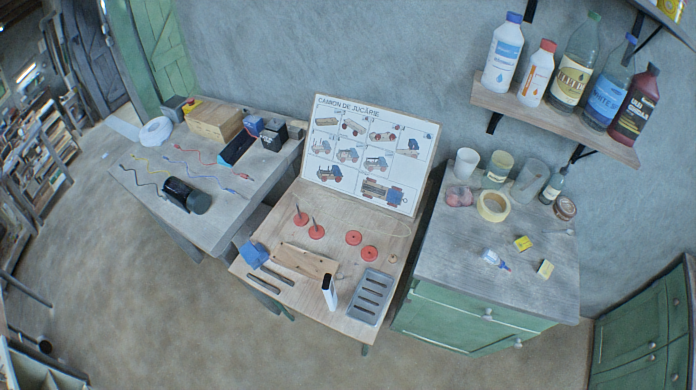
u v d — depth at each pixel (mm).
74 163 2120
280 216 864
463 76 697
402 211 858
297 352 1200
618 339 854
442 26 623
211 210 749
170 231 1220
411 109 849
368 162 859
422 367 1157
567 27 470
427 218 1203
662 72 366
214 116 940
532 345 1179
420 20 636
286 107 1078
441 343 1115
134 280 1353
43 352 638
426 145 785
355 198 889
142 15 1349
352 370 1151
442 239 703
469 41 620
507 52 500
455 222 740
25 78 1898
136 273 1390
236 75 1060
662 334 527
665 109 415
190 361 1090
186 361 1085
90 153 2234
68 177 1811
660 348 499
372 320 646
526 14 502
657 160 515
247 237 1383
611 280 936
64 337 886
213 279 1437
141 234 1598
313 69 890
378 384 1104
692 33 216
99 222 1622
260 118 949
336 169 903
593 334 1142
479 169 886
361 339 615
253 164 883
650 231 667
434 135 771
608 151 472
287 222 849
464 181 847
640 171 577
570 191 773
